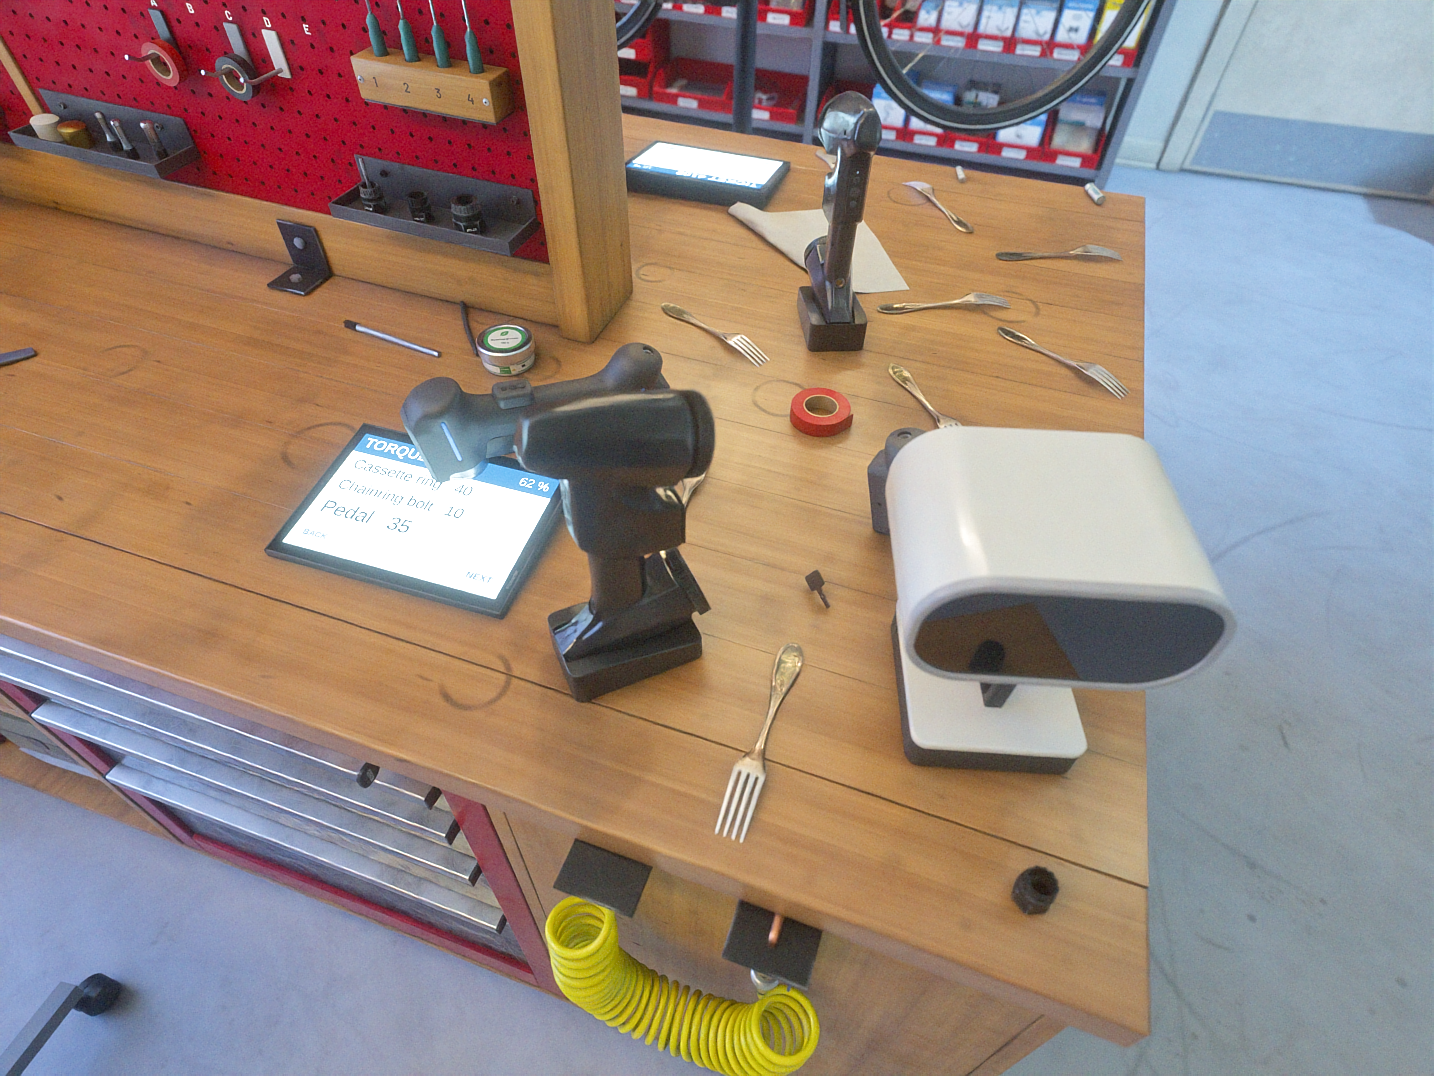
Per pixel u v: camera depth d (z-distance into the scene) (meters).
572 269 0.978
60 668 0.832
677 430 0.543
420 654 0.725
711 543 0.823
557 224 0.941
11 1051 1.180
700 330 1.081
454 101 0.858
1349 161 3.280
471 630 0.744
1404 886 1.479
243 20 0.926
